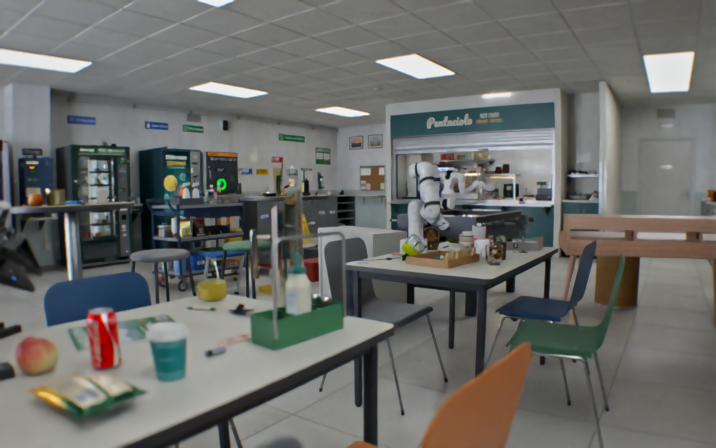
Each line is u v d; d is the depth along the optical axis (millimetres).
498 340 3434
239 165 9925
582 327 2179
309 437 2084
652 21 4019
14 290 5071
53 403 695
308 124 11625
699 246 2928
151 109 8064
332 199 11589
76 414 656
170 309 1429
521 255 2542
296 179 3393
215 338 1151
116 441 638
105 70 5681
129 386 758
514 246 2752
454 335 3588
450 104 8309
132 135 7865
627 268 4135
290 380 929
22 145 6033
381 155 11838
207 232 5656
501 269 2111
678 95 7197
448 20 4353
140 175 7963
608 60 5457
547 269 2841
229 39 4822
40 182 6069
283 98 8275
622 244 3094
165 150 7580
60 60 4984
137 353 1023
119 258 7348
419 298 4842
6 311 4117
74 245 2279
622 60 5408
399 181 9417
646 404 2246
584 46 4984
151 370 926
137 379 875
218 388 850
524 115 7568
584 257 2346
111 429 673
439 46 5222
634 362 2841
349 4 3960
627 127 8582
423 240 2562
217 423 834
